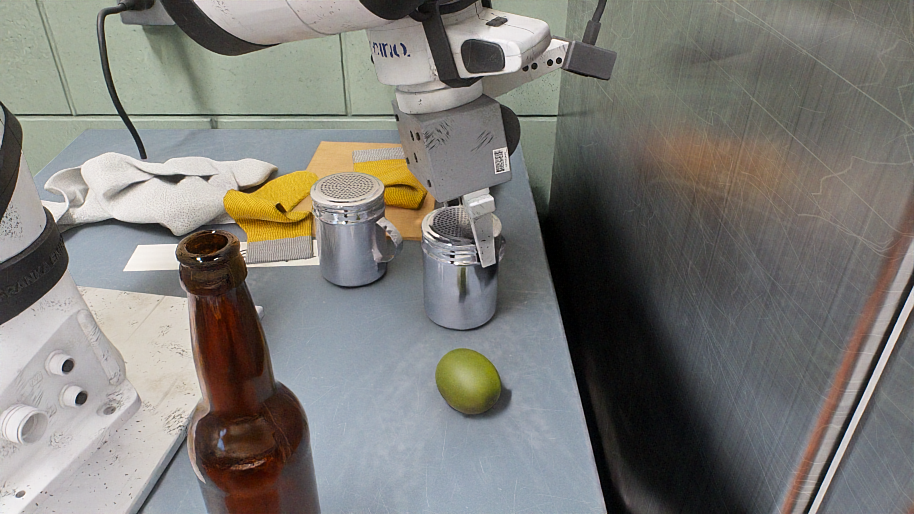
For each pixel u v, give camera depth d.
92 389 0.499
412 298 0.649
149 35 0.958
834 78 0.293
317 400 0.537
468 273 0.571
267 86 1.002
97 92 1.002
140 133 0.963
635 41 0.593
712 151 0.425
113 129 0.974
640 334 0.581
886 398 0.259
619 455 0.651
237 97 1.010
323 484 0.471
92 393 0.499
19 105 1.010
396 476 0.477
